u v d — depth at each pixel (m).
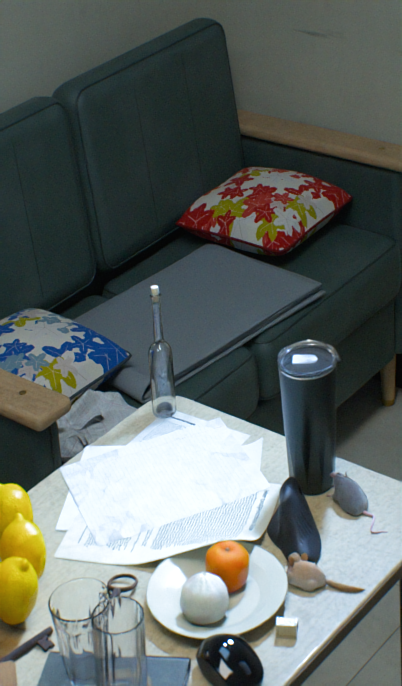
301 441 2.111
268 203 3.640
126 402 3.114
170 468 2.237
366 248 3.642
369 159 3.693
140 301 3.457
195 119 3.787
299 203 3.653
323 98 3.892
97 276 3.732
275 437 2.289
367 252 3.628
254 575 1.987
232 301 3.416
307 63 3.892
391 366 3.885
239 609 1.933
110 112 3.549
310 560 1.998
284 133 3.865
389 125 3.776
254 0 3.947
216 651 1.812
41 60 3.651
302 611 1.925
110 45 3.840
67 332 3.154
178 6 4.029
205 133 3.819
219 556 1.950
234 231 3.626
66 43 3.710
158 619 1.908
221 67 3.854
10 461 2.865
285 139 3.858
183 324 3.341
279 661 1.845
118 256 3.603
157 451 2.282
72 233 3.474
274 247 3.553
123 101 3.581
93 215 3.552
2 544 1.997
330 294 3.476
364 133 3.837
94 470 2.251
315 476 2.132
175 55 3.721
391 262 3.658
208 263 3.598
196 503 2.152
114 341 3.301
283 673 1.826
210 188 3.846
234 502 2.146
